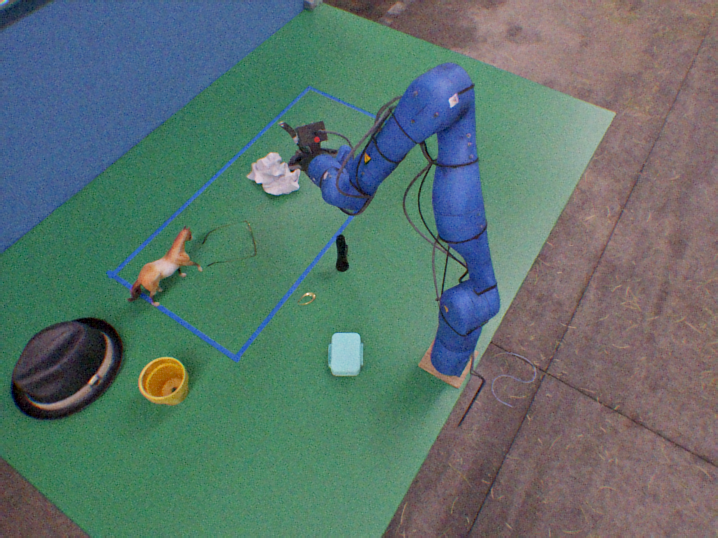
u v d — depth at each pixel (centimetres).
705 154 286.3
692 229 258.0
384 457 116.2
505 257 145.7
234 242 148.2
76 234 149.6
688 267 245.7
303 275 142.2
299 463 115.5
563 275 243.1
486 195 158.0
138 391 124.3
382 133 88.4
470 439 202.0
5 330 133.0
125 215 153.5
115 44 146.3
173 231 150.3
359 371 125.6
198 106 179.6
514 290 139.9
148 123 170.1
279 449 117.1
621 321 230.1
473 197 88.5
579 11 361.3
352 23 206.7
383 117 84.2
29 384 114.3
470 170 87.6
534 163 165.4
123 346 130.7
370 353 129.8
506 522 186.1
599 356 221.0
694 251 250.8
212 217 153.1
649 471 195.7
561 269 244.9
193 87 179.9
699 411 208.2
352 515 109.8
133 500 111.2
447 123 79.8
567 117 177.1
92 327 133.2
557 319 230.5
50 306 136.8
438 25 351.6
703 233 256.7
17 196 142.3
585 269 244.9
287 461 115.7
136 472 114.3
